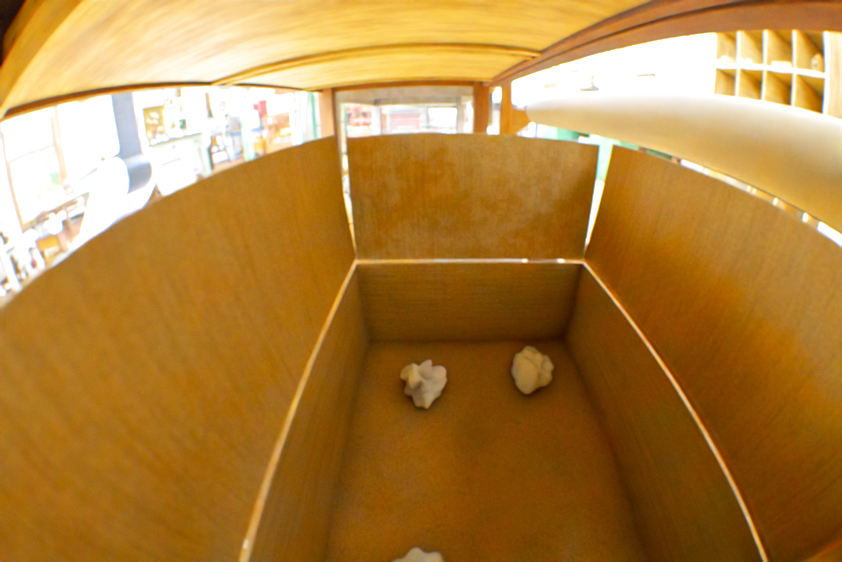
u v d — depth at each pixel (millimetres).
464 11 304
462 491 285
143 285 88
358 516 256
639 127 459
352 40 425
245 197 166
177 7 138
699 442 171
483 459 319
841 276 67
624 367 306
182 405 101
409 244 409
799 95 620
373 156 354
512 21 330
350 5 263
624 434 287
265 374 178
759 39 794
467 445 337
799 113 140
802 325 96
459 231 401
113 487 51
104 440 55
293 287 231
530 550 220
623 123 509
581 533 227
